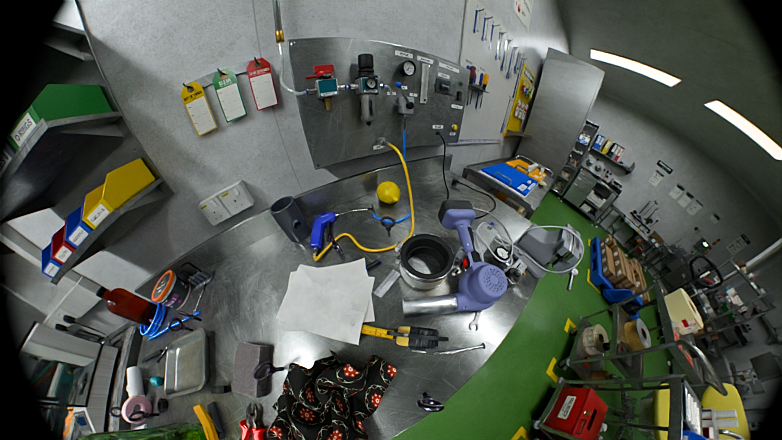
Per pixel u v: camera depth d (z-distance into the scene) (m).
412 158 0.646
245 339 0.171
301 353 0.187
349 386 0.130
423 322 0.252
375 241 0.389
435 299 0.234
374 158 0.539
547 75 0.576
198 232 0.237
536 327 0.844
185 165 0.142
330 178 0.485
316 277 0.303
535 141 0.988
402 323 0.250
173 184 0.130
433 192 0.568
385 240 0.393
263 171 0.320
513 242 0.375
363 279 0.310
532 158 1.090
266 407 0.095
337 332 0.224
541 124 0.863
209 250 0.246
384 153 0.550
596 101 1.073
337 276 0.311
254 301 0.235
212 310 0.182
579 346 0.528
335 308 0.259
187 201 0.180
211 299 0.200
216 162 0.207
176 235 0.175
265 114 0.234
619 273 0.750
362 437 0.095
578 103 0.513
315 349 0.198
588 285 1.018
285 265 0.316
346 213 0.465
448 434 0.399
